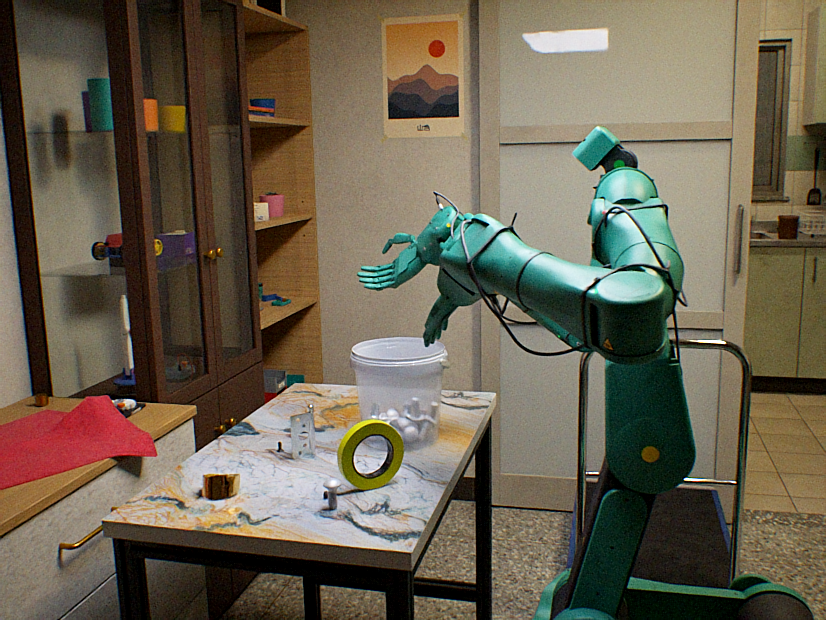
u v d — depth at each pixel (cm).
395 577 125.9
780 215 439.6
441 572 263.1
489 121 284.2
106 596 158.9
